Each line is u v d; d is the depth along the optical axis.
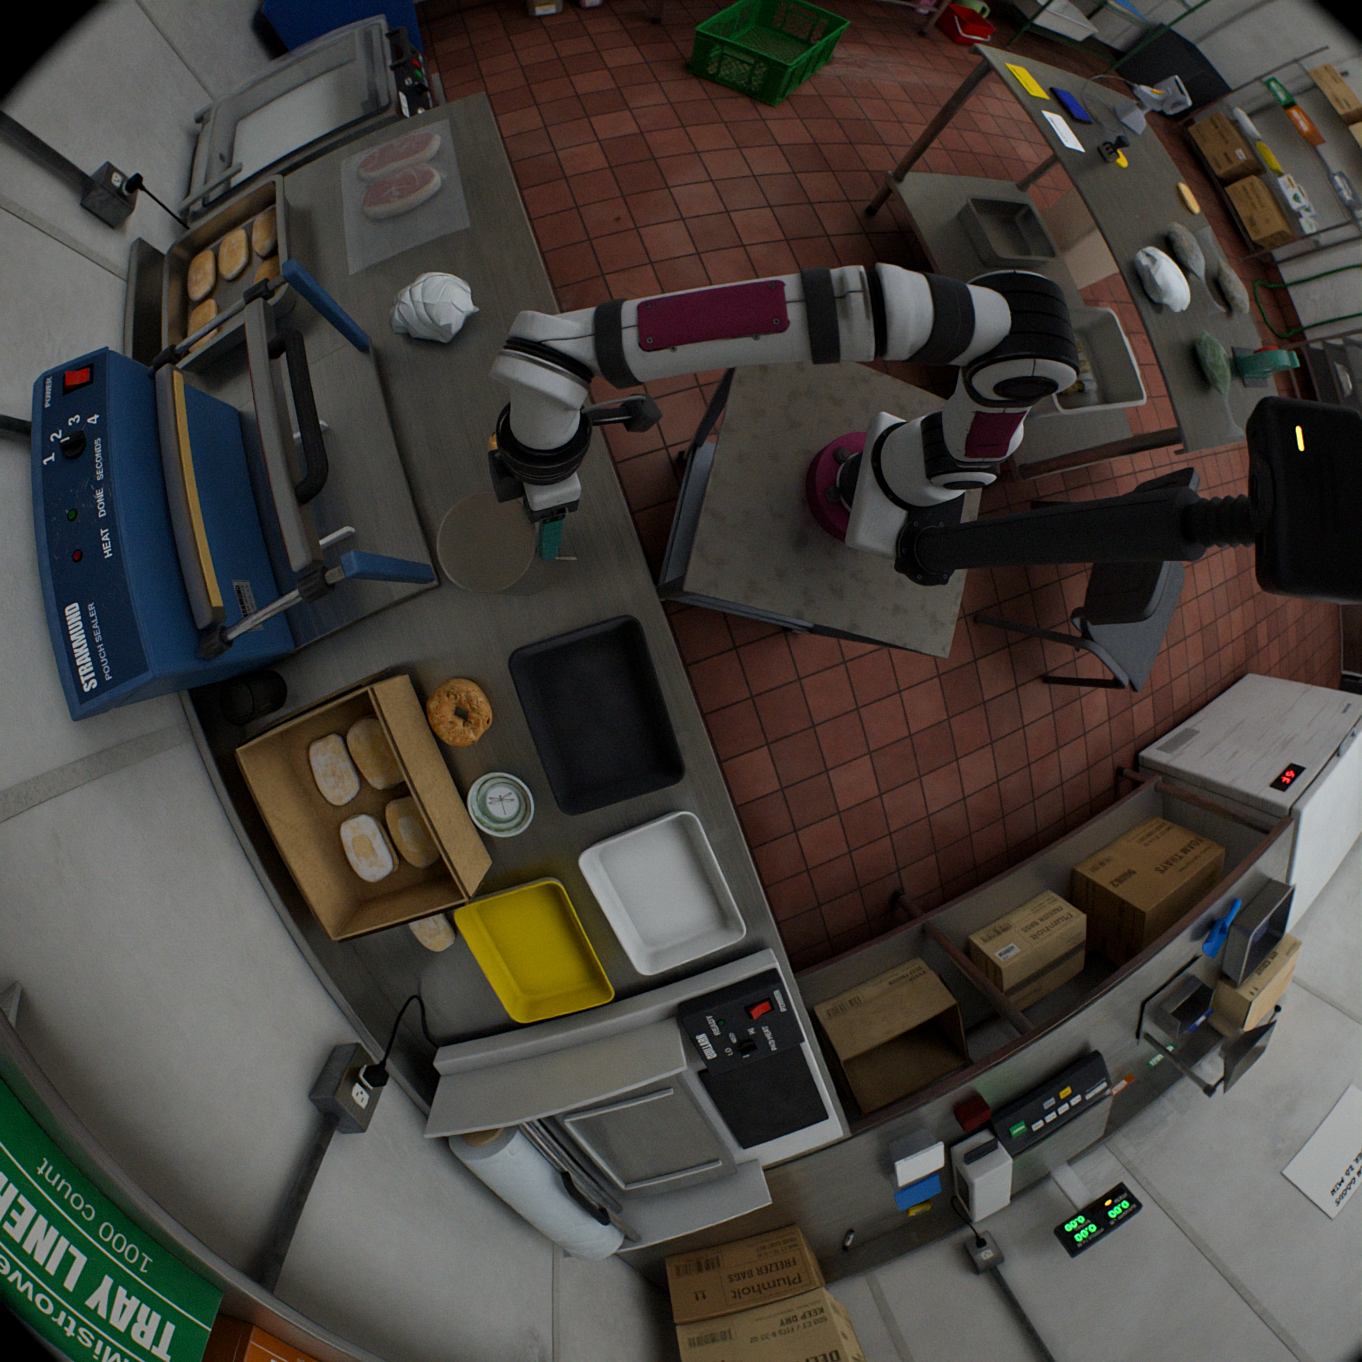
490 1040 0.803
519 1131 0.670
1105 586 1.217
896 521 0.652
